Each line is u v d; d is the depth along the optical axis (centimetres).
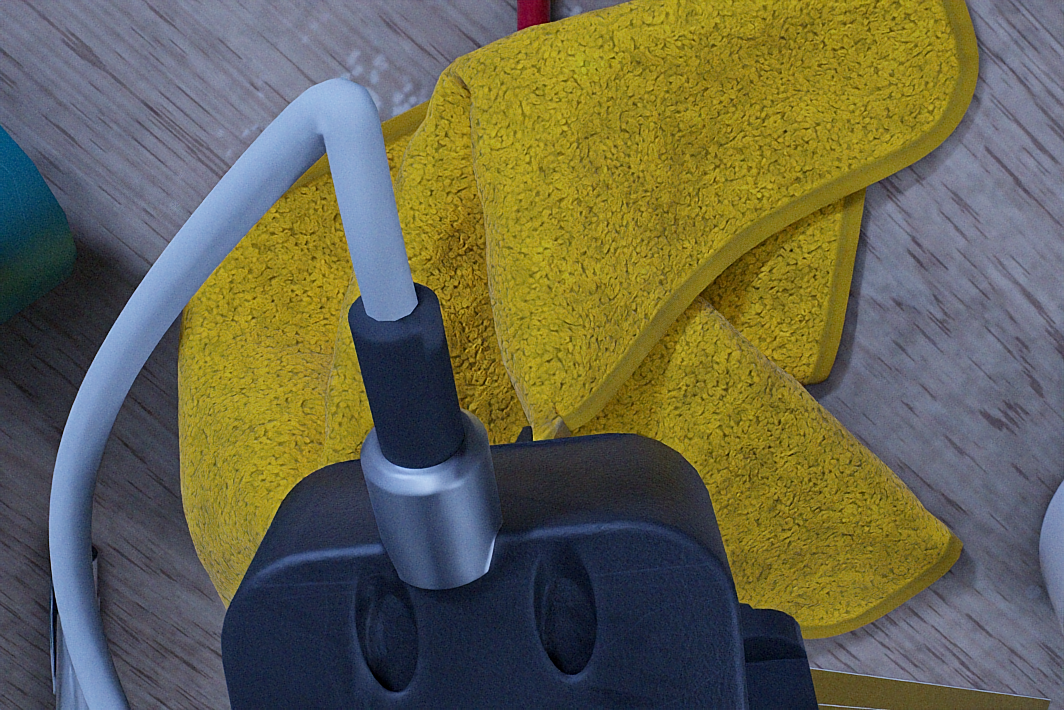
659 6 28.0
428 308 11.2
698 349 30.1
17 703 37.3
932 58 29.1
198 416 30.0
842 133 29.7
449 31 30.0
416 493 11.9
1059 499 32.0
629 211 28.9
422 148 29.1
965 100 29.6
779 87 29.2
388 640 13.1
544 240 27.8
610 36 27.8
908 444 32.9
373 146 10.1
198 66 30.6
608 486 13.5
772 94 29.3
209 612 35.9
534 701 13.1
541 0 29.0
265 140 10.5
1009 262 31.1
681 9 28.0
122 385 13.3
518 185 27.7
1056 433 32.5
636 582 12.7
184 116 31.1
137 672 36.7
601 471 13.9
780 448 30.9
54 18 30.4
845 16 28.4
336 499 14.0
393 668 13.2
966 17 28.7
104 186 31.8
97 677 15.8
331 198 31.2
